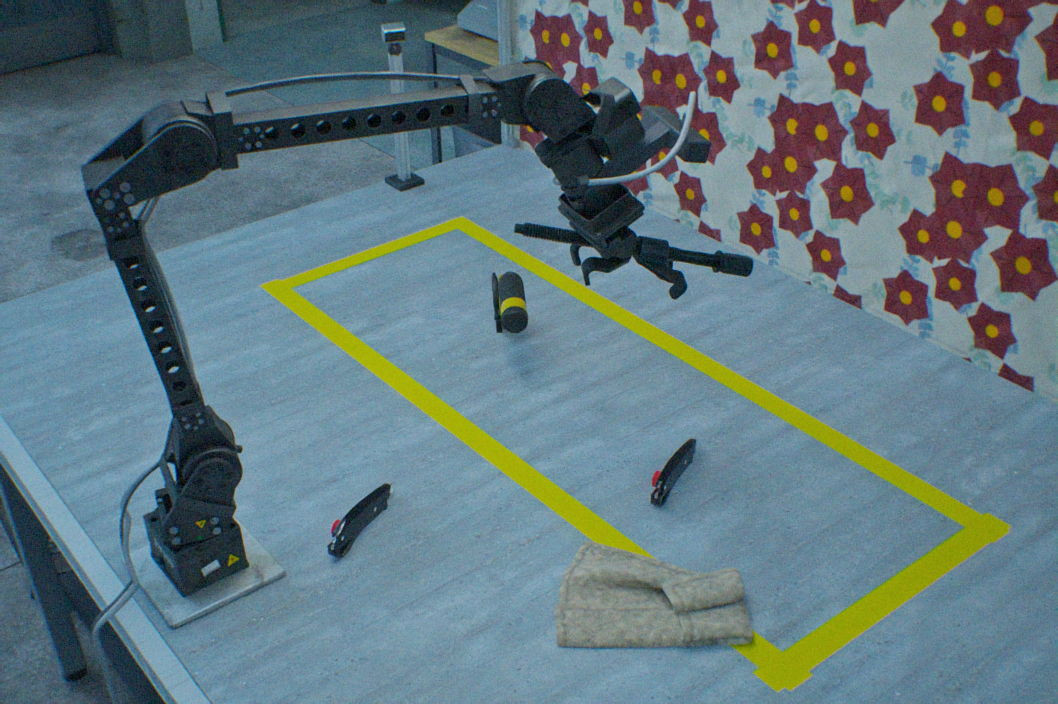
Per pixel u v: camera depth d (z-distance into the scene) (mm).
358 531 1531
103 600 1473
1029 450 1659
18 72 5775
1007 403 1756
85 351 1943
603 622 1394
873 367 1846
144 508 1601
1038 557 1476
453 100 1281
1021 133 1642
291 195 4468
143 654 1381
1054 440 1677
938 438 1688
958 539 1508
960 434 1695
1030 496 1576
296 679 1341
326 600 1446
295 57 5827
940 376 1820
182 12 5787
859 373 1833
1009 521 1535
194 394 1348
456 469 1657
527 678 1334
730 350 1897
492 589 1455
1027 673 1318
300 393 1824
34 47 5773
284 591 1461
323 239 2260
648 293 2056
